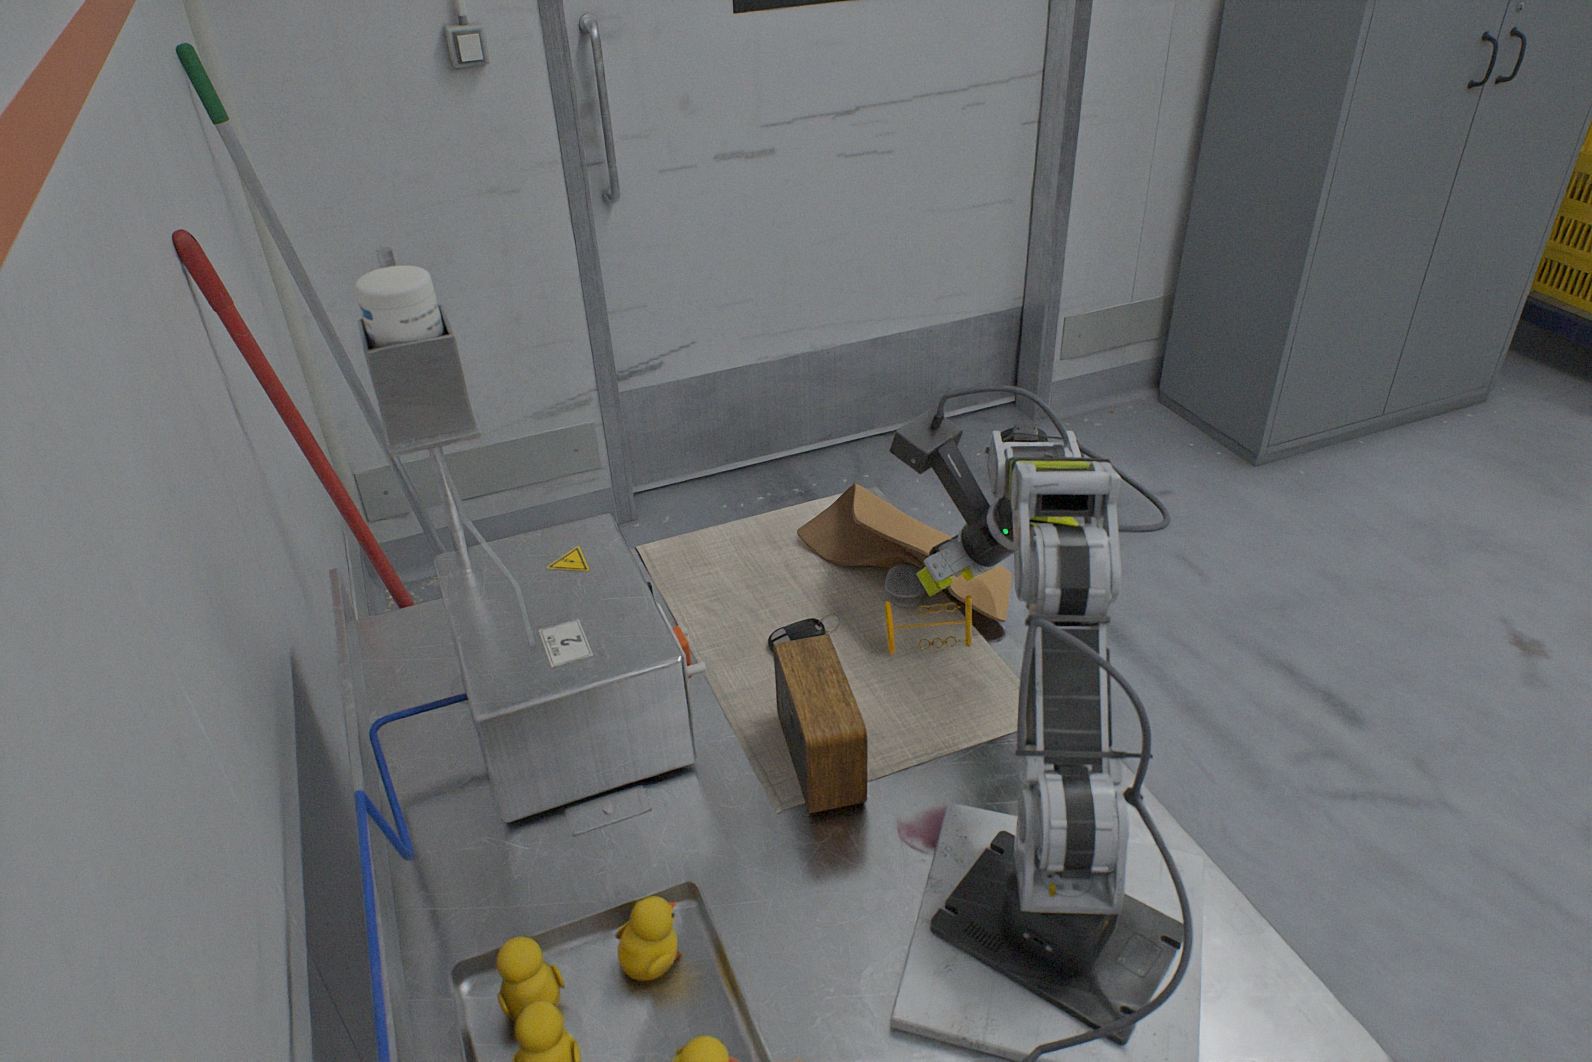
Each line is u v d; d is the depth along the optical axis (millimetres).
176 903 677
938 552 1184
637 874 1029
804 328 3089
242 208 2167
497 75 2342
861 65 2755
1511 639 2533
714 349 3015
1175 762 2263
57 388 713
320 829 1225
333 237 2386
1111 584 888
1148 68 2940
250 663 1087
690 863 1037
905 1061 873
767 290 2983
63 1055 477
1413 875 2018
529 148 2445
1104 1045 862
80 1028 500
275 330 2175
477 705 1006
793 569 1405
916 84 2837
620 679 1034
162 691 766
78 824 559
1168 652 2538
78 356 779
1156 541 2894
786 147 2792
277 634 1283
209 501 1098
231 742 924
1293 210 2804
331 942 1119
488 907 1005
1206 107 3077
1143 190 3143
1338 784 2200
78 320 803
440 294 2538
